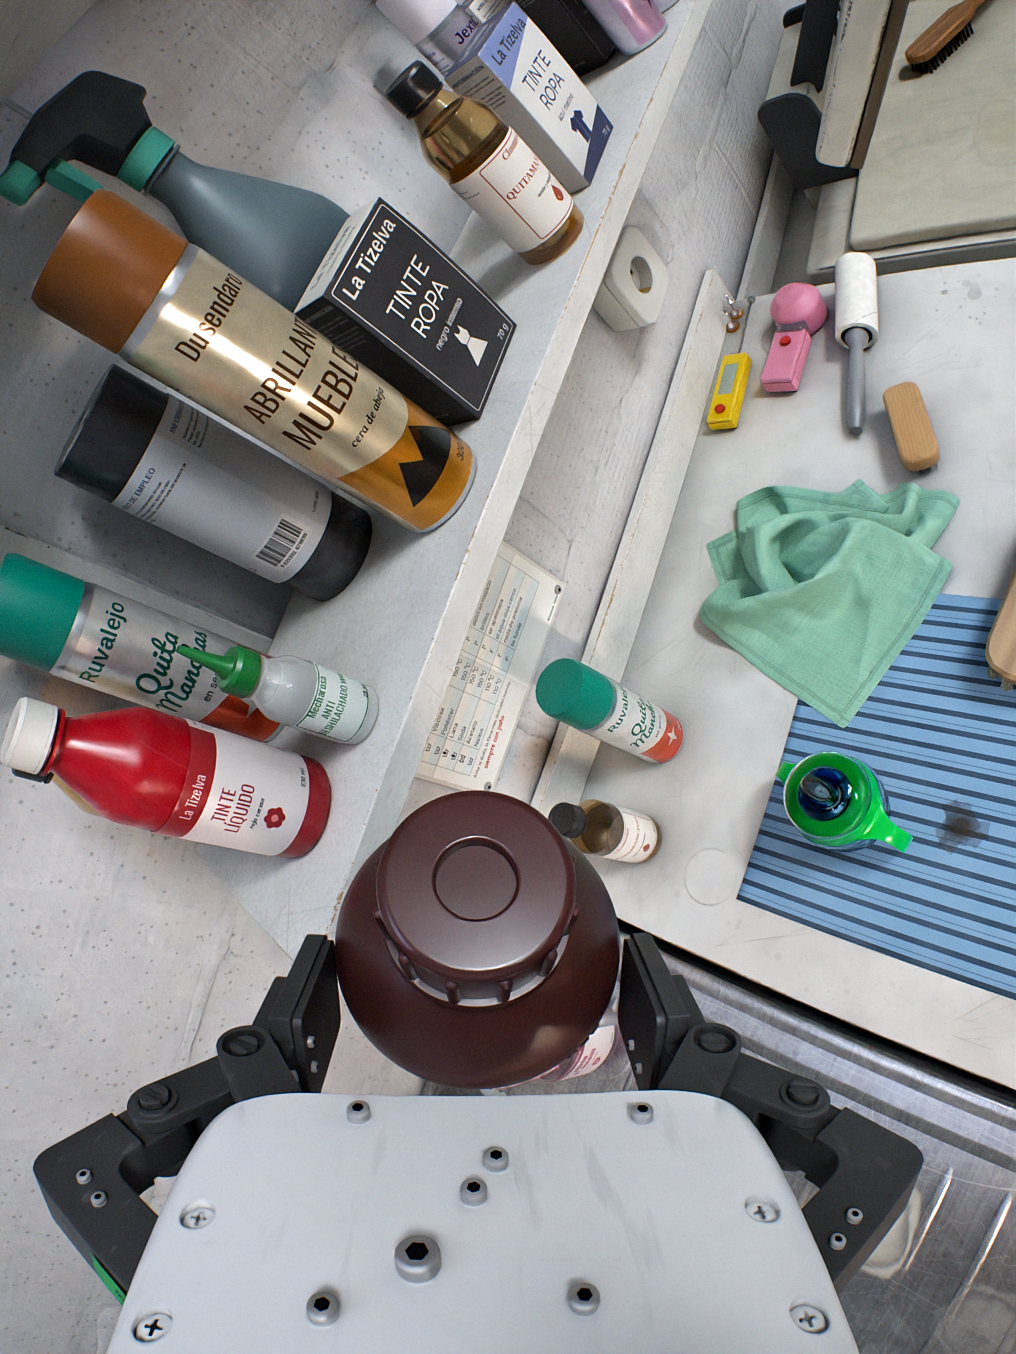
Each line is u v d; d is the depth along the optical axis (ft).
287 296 1.053
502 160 1.016
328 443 0.927
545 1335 0.186
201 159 1.144
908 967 1.376
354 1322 0.190
